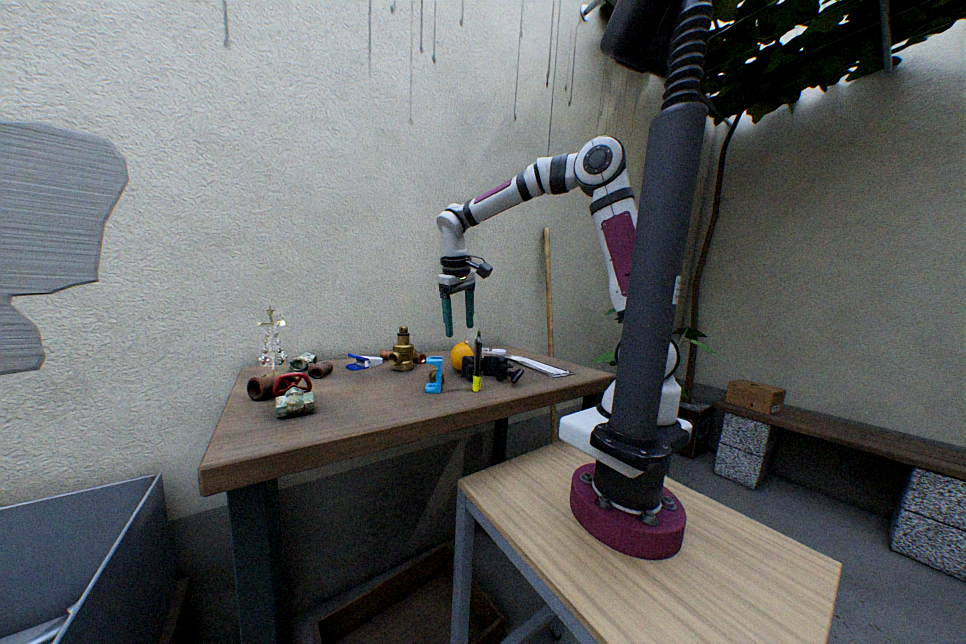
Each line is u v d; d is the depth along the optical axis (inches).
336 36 27.98
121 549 18.38
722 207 74.63
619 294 17.03
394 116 32.00
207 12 23.12
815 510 57.42
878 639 35.41
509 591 39.05
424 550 44.21
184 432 26.47
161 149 22.94
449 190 37.01
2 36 18.45
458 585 23.10
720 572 15.63
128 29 21.12
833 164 59.56
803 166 62.93
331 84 28.37
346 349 33.16
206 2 23.01
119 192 22.08
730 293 74.13
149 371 24.57
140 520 20.89
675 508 17.71
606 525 16.88
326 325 31.60
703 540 17.68
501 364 26.59
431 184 35.57
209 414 27.26
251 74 25.11
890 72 53.52
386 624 34.16
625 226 16.61
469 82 36.17
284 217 28.01
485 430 47.22
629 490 17.21
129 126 21.87
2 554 20.66
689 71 11.60
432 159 35.14
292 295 29.40
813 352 63.02
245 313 27.53
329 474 34.37
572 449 27.49
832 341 60.77
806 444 64.51
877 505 57.09
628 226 16.54
